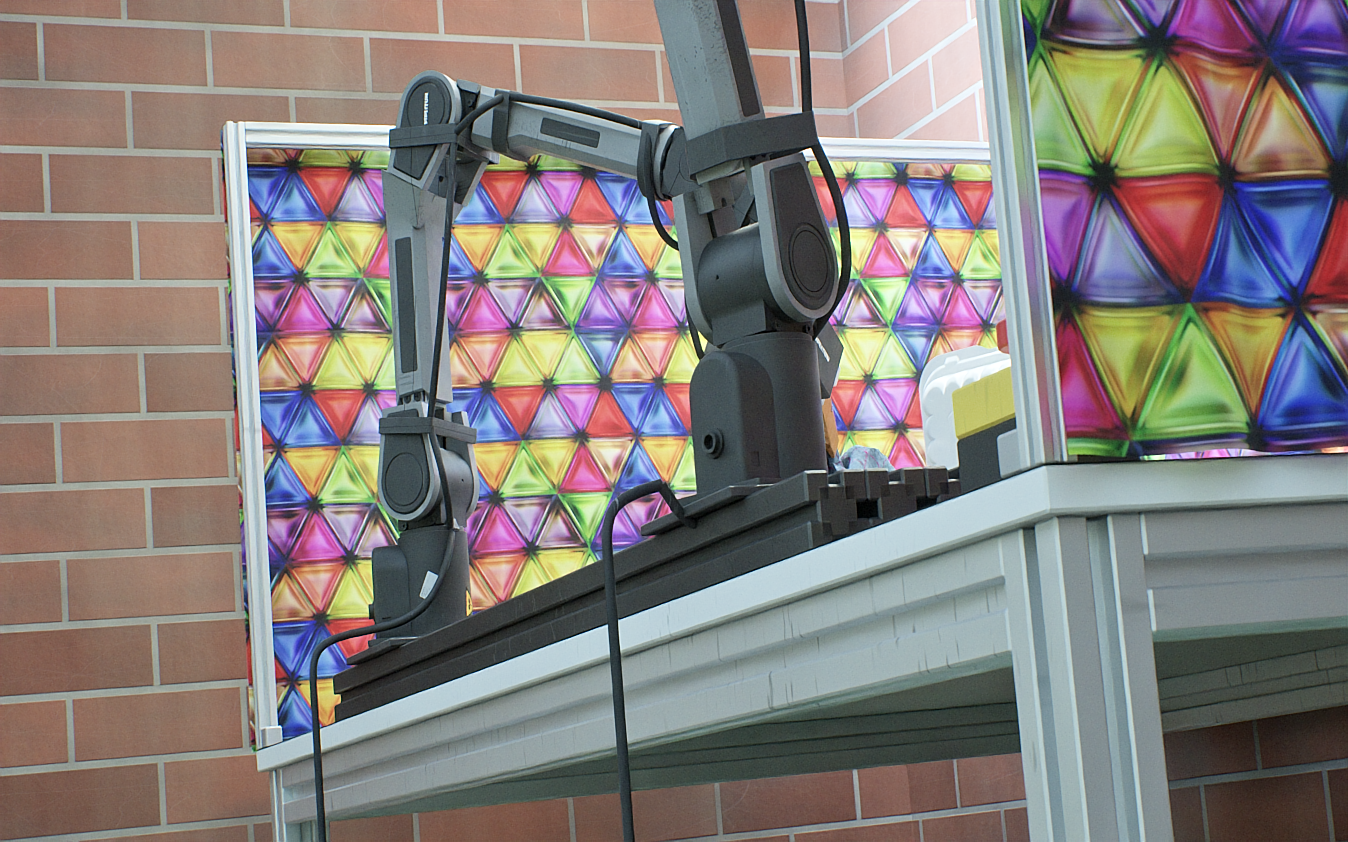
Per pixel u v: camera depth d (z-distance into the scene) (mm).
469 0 3326
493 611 1805
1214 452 2649
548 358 2662
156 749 2984
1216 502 1116
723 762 2602
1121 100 1115
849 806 3376
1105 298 1092
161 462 3043
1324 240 1147
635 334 2713
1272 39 1156
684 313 2749
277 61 3194
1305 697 2404
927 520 1175
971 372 2281
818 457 1468
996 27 1108
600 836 3212
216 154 3138
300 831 2399
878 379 2844
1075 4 1112
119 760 2963
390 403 2588
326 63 3223
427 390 2121
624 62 3413
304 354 2549
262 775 3034
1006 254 1104
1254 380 1123
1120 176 1108
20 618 2940
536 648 1720
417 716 1946
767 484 1405
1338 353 1139
